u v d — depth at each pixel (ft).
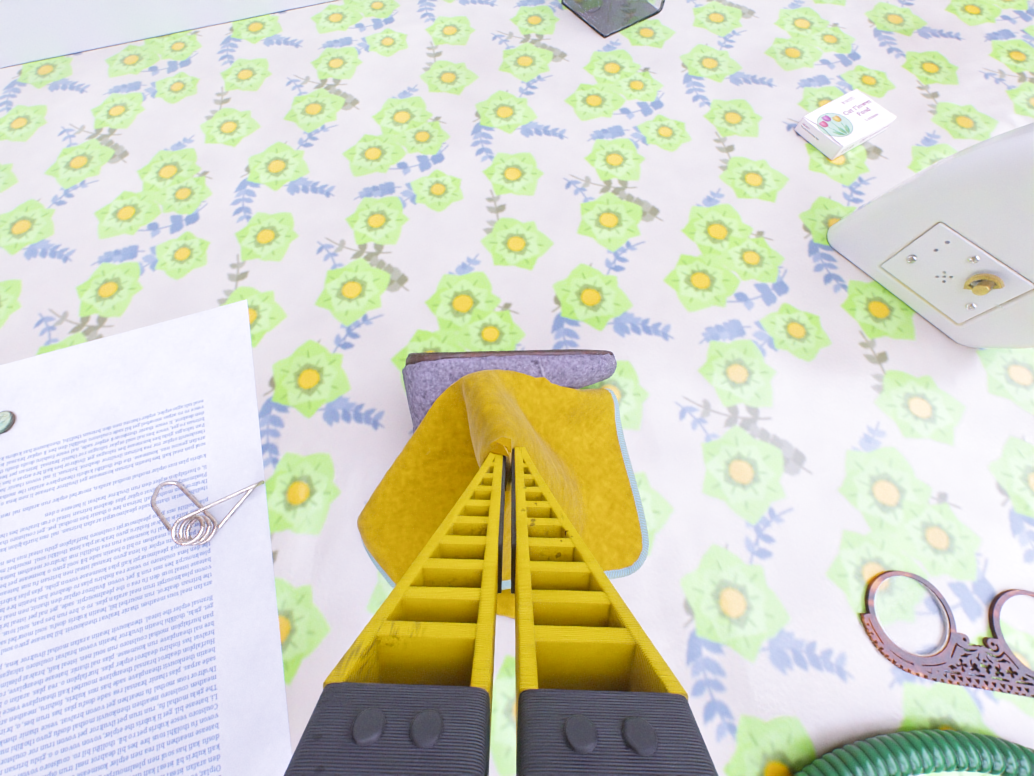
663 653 0.724
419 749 0.168
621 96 1.256
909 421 0.869
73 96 1.300
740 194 1.105
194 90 1.301
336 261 1.047
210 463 0.861
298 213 1.108
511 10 1.427
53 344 0.973
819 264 1.018
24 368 0.950
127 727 0.697
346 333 0.970
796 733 0.679
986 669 0.704
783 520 0.801
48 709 0.709
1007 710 0.686
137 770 0.676
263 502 0.830
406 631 0.226
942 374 0.906
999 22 1.355
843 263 1.018
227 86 1.305
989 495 0.811
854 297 0.982
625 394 0.902
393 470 0.750
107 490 0.844
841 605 0.746
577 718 0.179
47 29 1.311
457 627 0.229
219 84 1.309
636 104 1.241
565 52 1.338
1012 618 0.734
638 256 1.037
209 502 0.832
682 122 1.210
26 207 1.133
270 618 0.754
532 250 1.049
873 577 0.762
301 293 1.014
